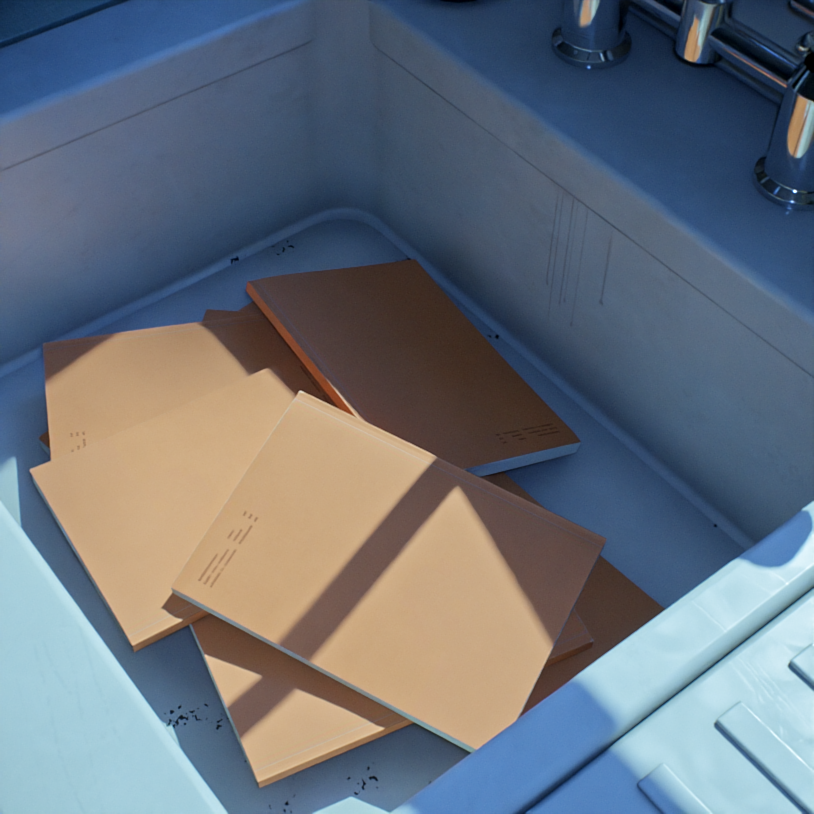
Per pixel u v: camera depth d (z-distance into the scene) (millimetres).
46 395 884
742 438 816
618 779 546
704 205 777
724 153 810
